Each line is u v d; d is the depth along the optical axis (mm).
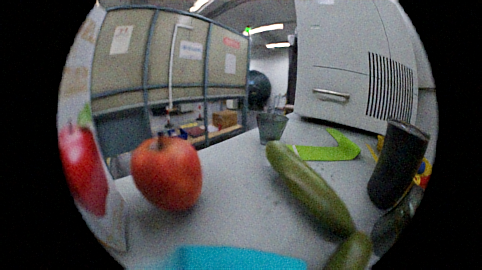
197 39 1140
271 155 147
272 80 5423
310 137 291
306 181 97
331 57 325
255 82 4277
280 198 112
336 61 317
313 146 236
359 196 86
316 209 73
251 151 216
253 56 5771
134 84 735
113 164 816
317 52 353
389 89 192
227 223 80
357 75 277
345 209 58
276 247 56
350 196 92
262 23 3120
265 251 53
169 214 74
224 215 89
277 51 4928
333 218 58
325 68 351
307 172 104
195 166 83
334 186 118
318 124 423
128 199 65
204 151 203
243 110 2208
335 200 68
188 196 70
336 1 212
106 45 327
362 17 171
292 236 65
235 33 1567
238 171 159
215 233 68
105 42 300
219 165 168
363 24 184
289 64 2671
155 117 3168
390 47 132
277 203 105
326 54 334
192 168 78
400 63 117
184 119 3165
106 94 487
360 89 281
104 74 425
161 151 69
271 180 143
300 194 93
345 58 291
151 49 766
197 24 1057
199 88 1365
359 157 175
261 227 78
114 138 657
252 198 113
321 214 68
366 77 254
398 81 150
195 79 1289
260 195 118
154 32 713
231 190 123
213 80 1504
